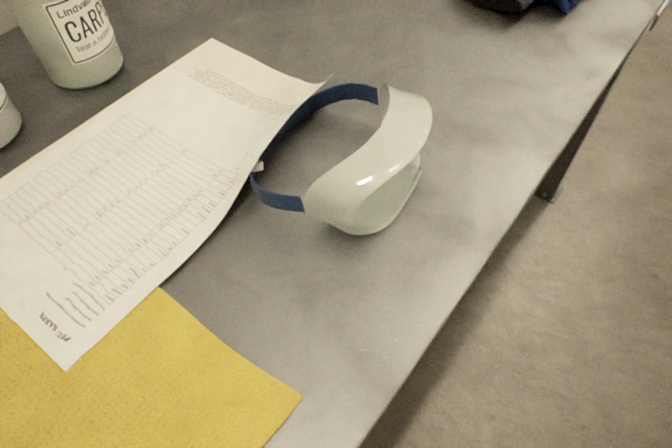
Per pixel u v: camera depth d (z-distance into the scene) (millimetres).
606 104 1873
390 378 375
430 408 1239
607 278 1444
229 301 414
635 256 1486
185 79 579
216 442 347
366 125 533
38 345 391
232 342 393
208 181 482
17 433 353
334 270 430
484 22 639
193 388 370
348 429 354
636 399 1245
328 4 668
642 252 1494
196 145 516
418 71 584
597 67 584
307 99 520
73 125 538
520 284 1436
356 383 373
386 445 1190
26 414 361
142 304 410
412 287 419
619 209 1588
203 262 436
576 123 531
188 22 648
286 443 349
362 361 383
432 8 659
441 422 1219
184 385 372
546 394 1255
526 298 1410
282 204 433
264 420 355
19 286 420
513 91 561
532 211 1587
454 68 586
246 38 626
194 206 466
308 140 521
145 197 475
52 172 497
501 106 547
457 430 1208
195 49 613
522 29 630
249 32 633
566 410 1232
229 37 628
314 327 399
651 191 1628
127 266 429
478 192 478
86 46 535
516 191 478
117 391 370
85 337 393
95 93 568
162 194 477
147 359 384
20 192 483
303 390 371
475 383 1273
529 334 1348
